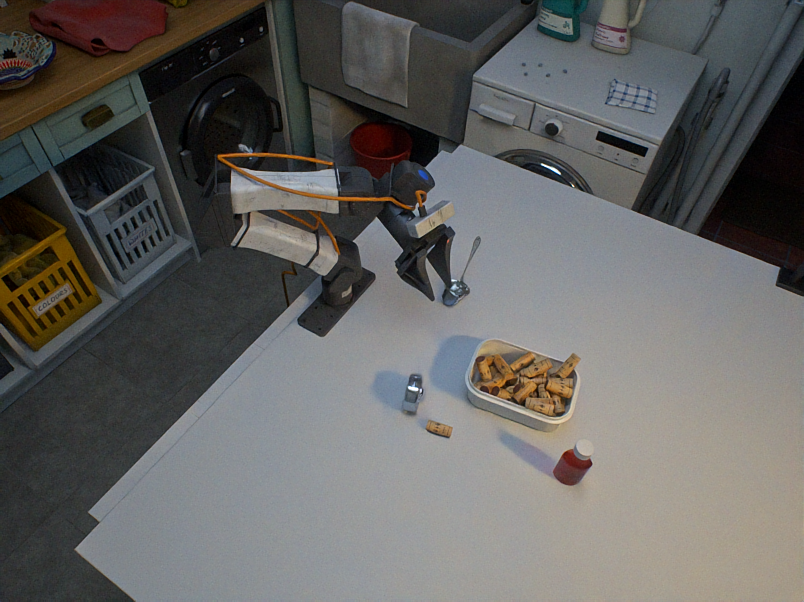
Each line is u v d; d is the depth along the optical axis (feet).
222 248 8.010
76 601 5.151
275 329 3.857
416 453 3.313
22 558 5.365
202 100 6.605
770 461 3.352
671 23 6.342
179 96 6.376
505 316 3.980
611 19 5.986
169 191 6.917
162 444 3.308
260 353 3.730
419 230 3.096
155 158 6.572
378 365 3.689
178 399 6.480
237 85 6.854
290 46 7.404
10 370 6.170
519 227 4.562
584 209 4.726
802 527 3.112
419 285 3.491
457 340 3.835
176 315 7.237
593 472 3.274
